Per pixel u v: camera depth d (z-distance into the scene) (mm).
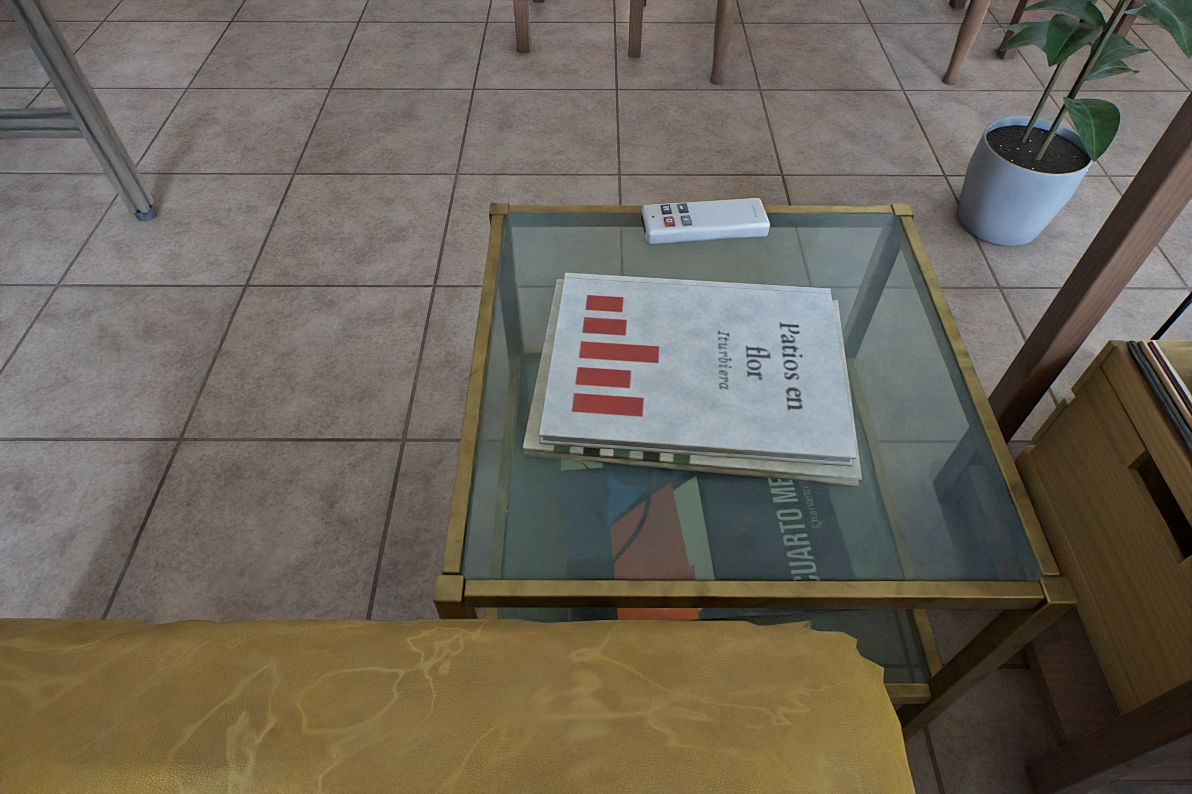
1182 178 642
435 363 1231
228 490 1079
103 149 1346
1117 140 1641
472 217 1470
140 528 1040
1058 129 1377
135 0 2062
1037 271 1374
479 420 663
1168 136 640
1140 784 764
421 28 1962
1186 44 1005
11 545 1023
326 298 1327
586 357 670
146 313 1303
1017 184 1306
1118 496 794
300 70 1825
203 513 1055
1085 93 1763
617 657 457
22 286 1345
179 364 1229
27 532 1036
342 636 471
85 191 1521
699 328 693
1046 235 1438
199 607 968
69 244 1418
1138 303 1322
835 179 1550
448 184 1537
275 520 1048
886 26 1972
